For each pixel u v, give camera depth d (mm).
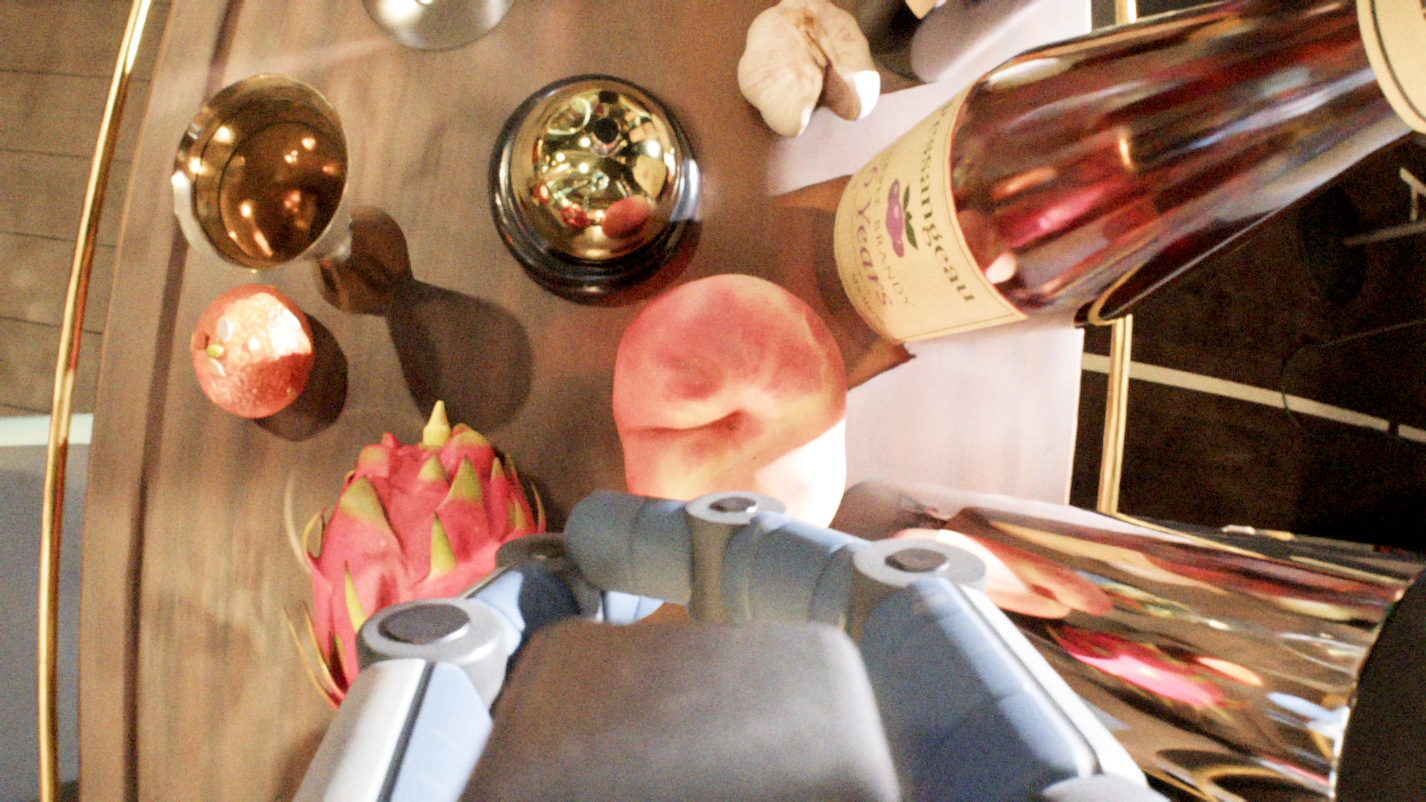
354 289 284
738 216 334
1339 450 1412
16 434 720
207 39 291
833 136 344
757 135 337
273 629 291
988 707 65
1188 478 1317
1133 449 1291
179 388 286
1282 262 1389
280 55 298
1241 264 1363
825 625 101
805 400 256
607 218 275
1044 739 59
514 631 110
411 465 253
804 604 104
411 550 232
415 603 109
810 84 304
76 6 970
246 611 289
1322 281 1398
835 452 266
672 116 315
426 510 238
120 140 985
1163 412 1308
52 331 957
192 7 290
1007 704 65
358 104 304
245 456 291
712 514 121
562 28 322
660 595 125
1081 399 1271
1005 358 357
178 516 284
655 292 326
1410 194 1505
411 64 309
